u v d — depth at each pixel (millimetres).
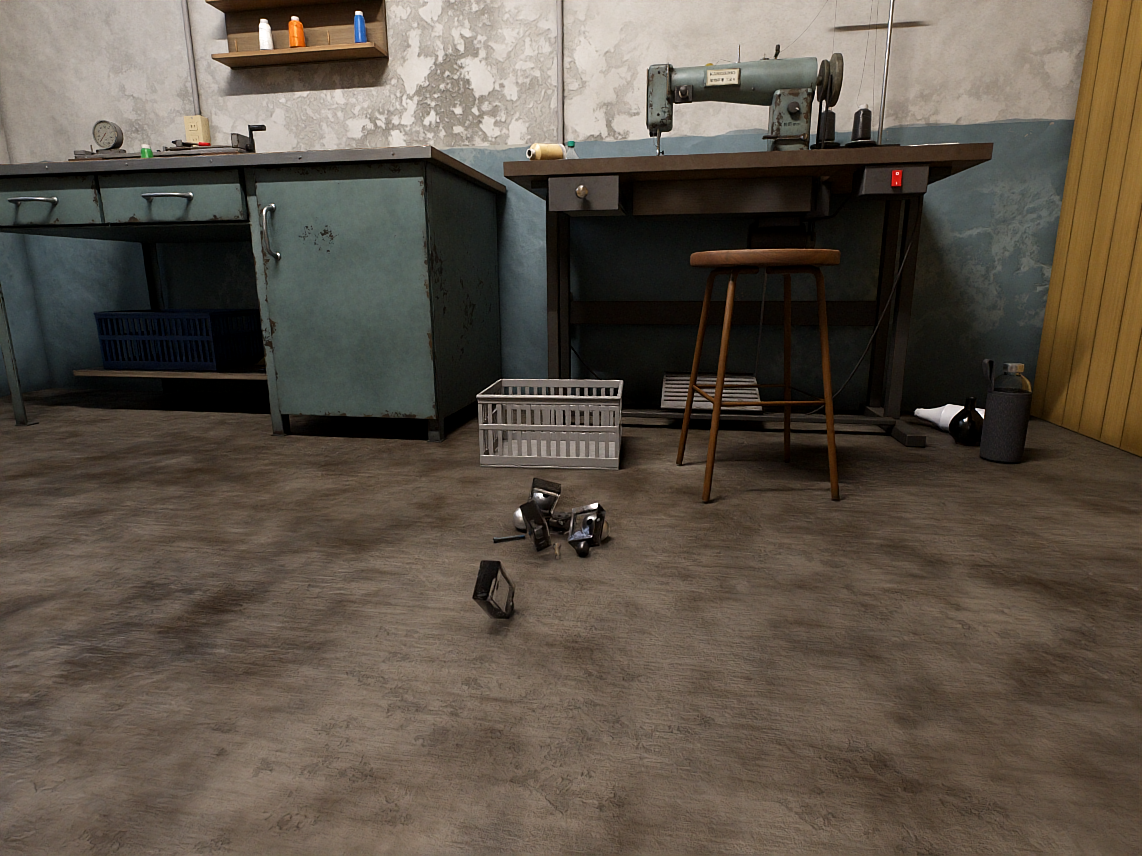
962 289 2086
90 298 2660
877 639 794
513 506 1275
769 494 1339
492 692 695
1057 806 540
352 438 1845
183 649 780
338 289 1732
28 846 507
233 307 2555
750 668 735
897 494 1334
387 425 2013
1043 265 2031
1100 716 651
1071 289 1922
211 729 639
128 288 2618
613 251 2252
